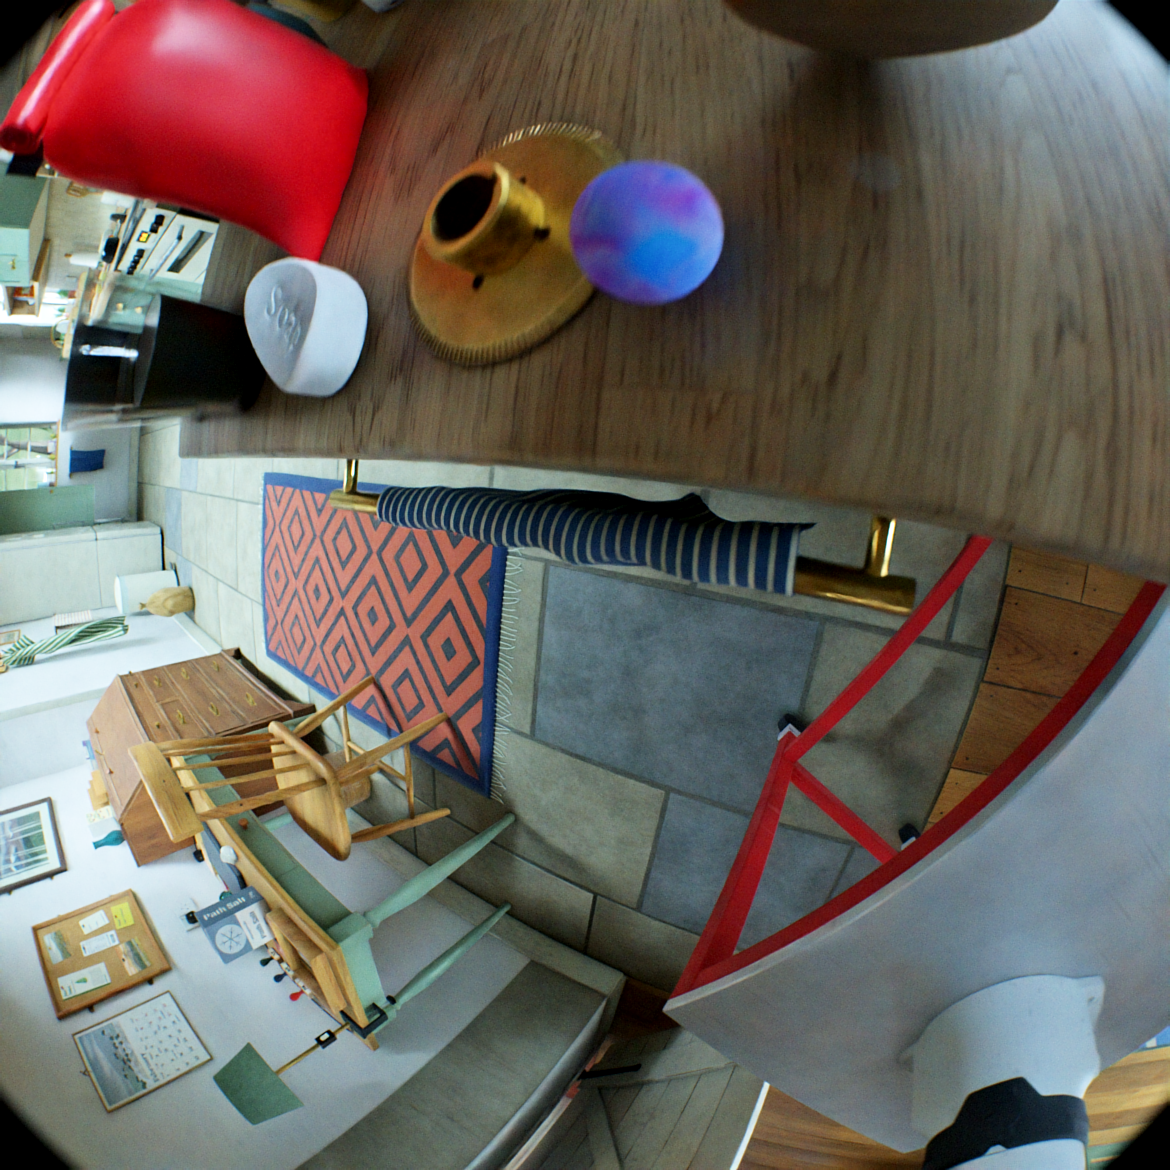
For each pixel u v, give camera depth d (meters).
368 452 0.178
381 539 1.541
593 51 0.107
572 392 0.130
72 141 0.055
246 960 1.016
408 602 1.507
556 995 1.196
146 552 3.032
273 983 0.975
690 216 0.081
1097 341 0.061
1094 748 0.166
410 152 0.153
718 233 0.087
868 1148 0.847
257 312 0.169
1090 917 0.154
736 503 0.987
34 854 0.881
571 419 0.132
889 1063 0.227
